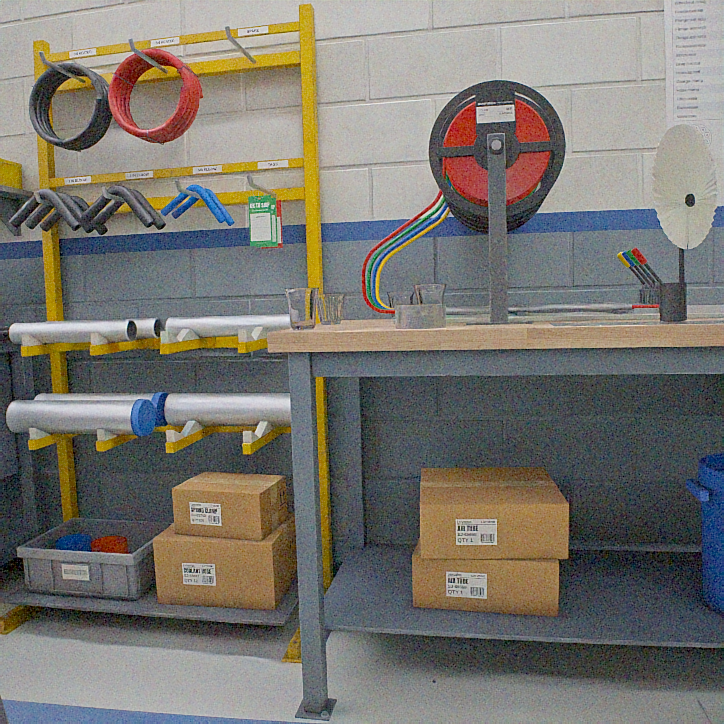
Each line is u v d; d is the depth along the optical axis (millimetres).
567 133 1997
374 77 2082
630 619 1595
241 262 2222
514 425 2111
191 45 2180
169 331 2077
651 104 1941
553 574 1616
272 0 2116
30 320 2391
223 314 2252
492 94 1519
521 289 2069
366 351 1487
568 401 2073
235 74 2162
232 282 2235
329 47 2098
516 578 1638
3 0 2289
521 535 1636
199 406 2064
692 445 2017
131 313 2314
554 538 1629
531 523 1631
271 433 2035
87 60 2252
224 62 2106
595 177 1992
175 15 2179
